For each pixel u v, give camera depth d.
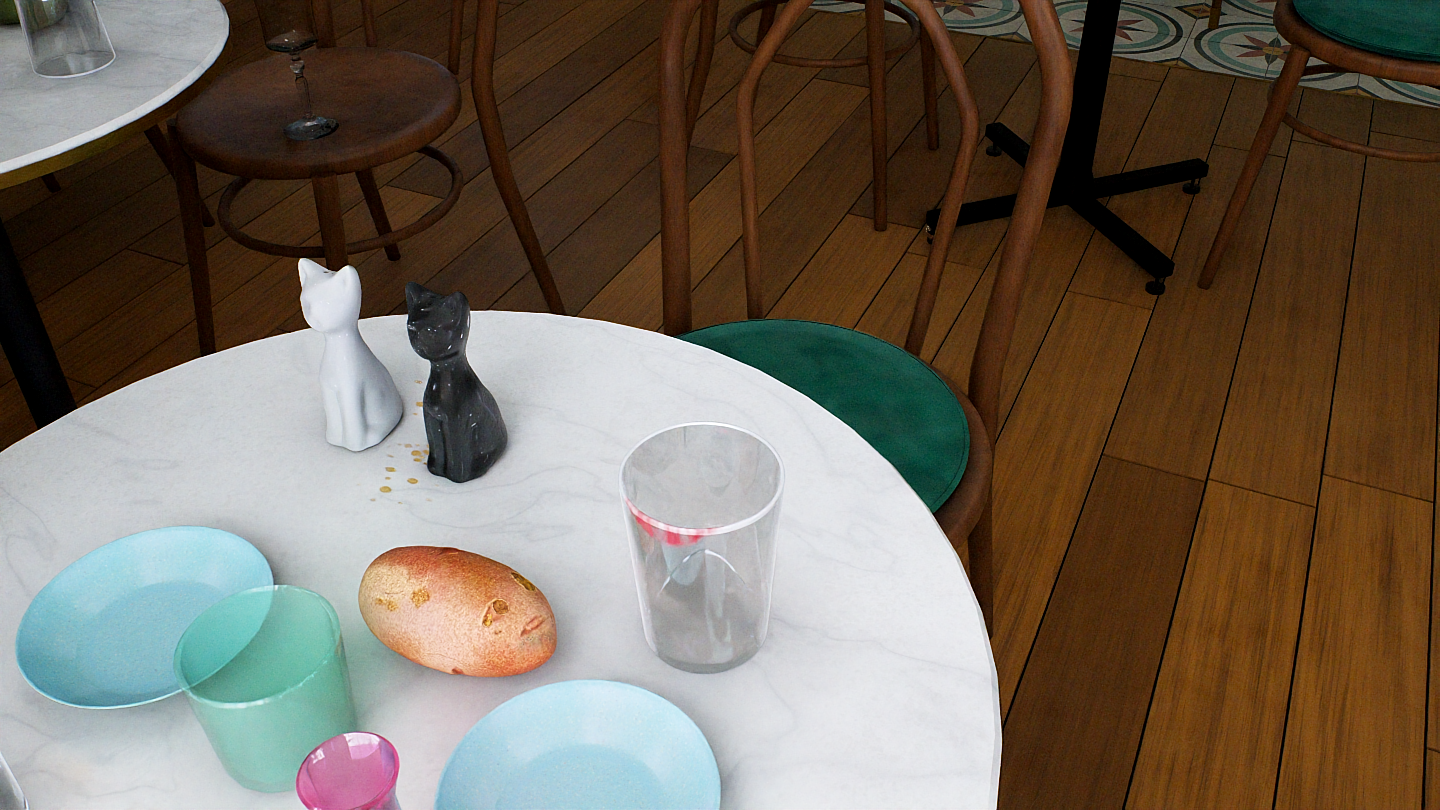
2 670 0.602
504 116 2.806
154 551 0.646
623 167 2.603
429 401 0.681
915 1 1.137
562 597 0.636
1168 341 2.082
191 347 2.109
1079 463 1.841
